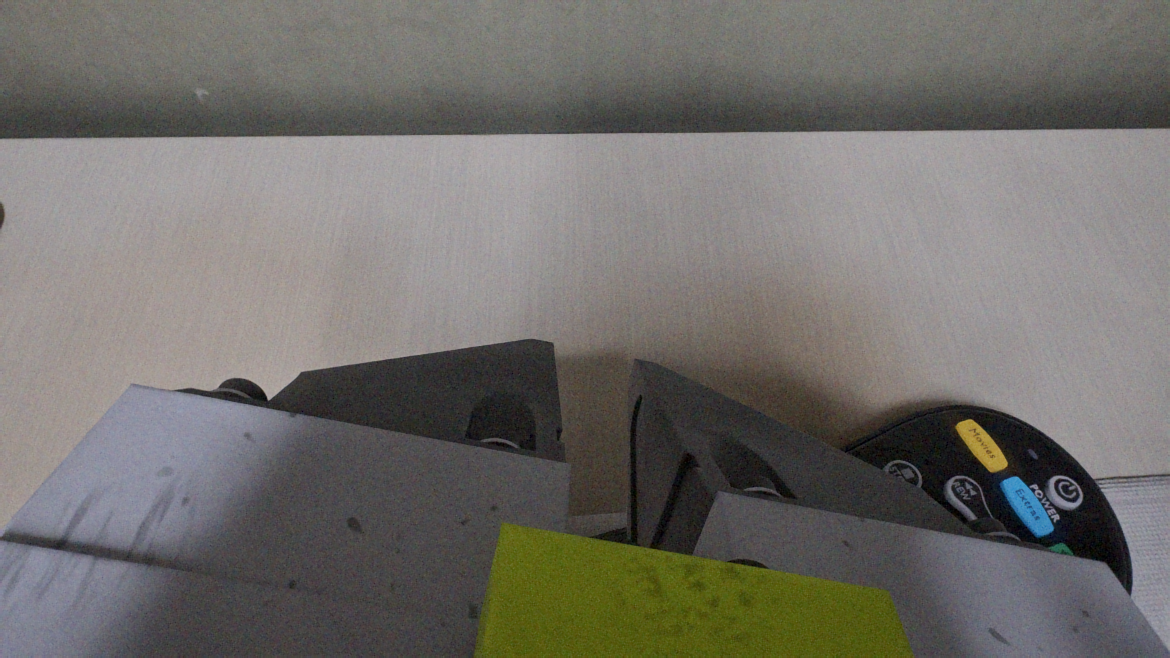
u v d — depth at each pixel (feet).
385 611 0.191
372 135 1.004
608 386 0.750
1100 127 1.018
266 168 0.906
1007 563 0.261
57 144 0.925
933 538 0.264
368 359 0.765
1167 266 0.836
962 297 0.811
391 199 0.881
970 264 0.835
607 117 0.987
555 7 0.858
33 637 0.168
